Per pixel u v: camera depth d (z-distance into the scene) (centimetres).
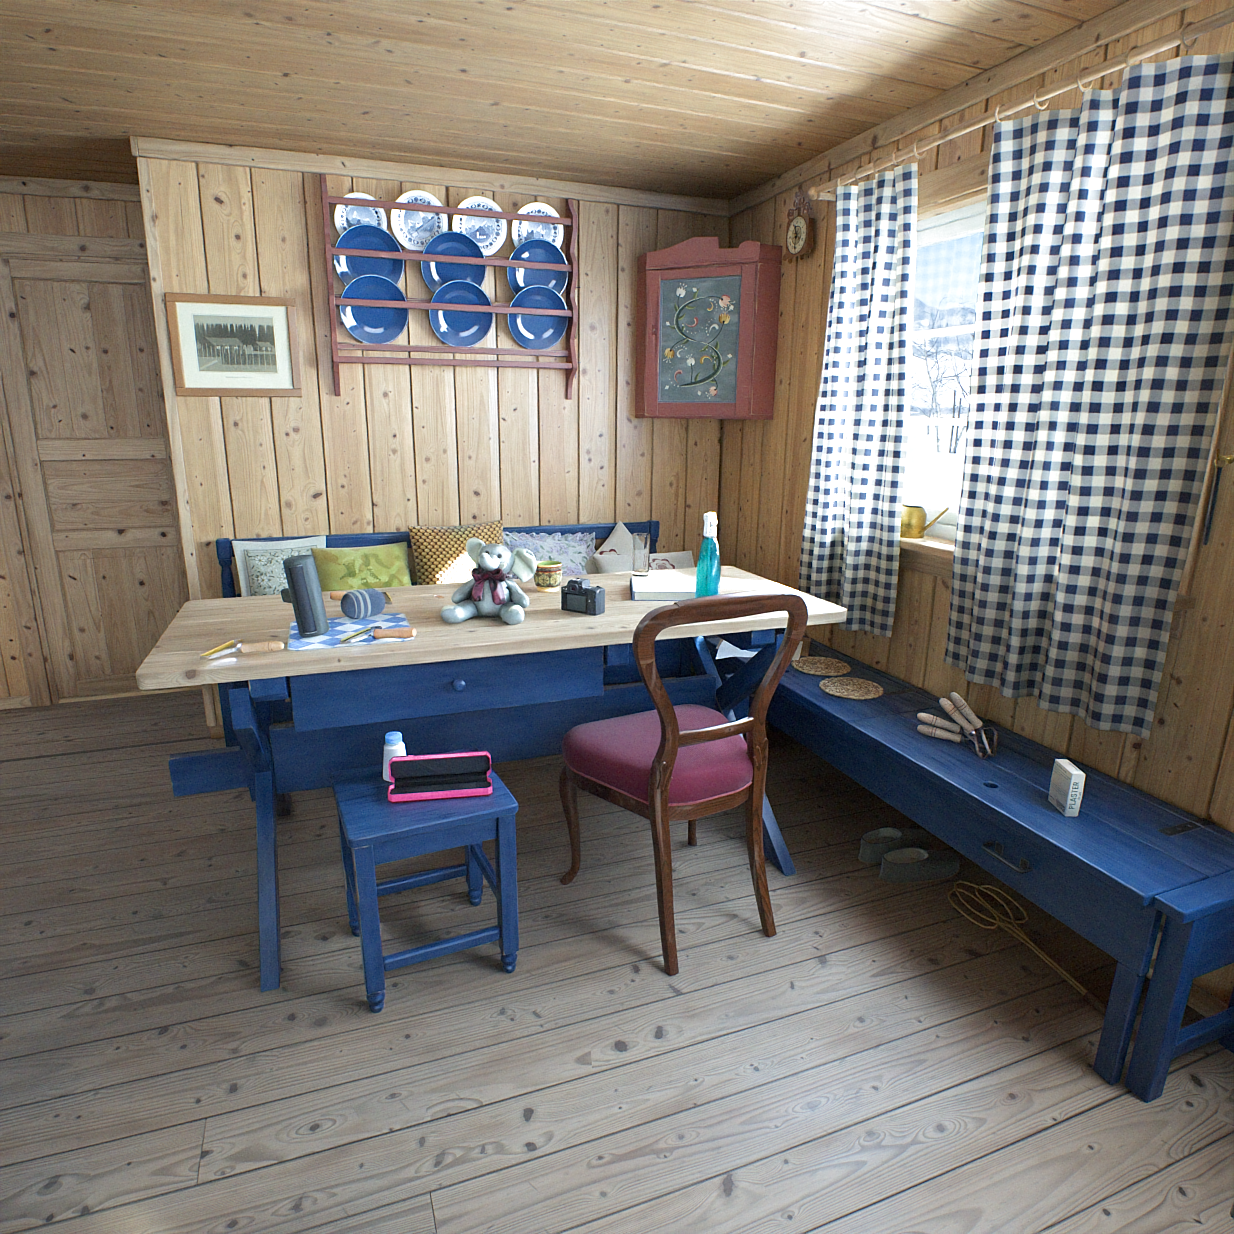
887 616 246.6
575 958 186.5
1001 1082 151.0
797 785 276.4
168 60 198.3
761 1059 156.9
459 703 191.7
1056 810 168.2
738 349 307.1
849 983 178.6
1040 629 191.5
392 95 222.6
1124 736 182.8
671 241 327.2
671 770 176.8
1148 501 161.1
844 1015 168.8
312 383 292.4
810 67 202.1
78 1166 130.8
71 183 299.3
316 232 280.2
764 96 221.3
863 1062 156.2
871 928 198.3
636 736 196.8
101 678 350.7
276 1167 132.1
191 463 284.3
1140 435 159.4
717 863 227.4
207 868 221.0
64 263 307.6
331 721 181.6
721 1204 127.0
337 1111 143.5
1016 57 191.3
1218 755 162.6
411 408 308.0
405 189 286.9
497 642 186.3
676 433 349.6
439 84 215.2
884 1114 144.1
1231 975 162.5
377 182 283.1
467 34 186.1
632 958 186.7
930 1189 129.4
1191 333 153.1
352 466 304.6
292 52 195.3
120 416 328.6
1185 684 168.0
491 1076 152.2
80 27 179.7
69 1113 141.0
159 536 344.5
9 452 315.6
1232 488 155.6
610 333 327.9
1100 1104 145.7
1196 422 154.8
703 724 205.2
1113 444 167.1
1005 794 175.5
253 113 235.3
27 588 328.4
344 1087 148.9
